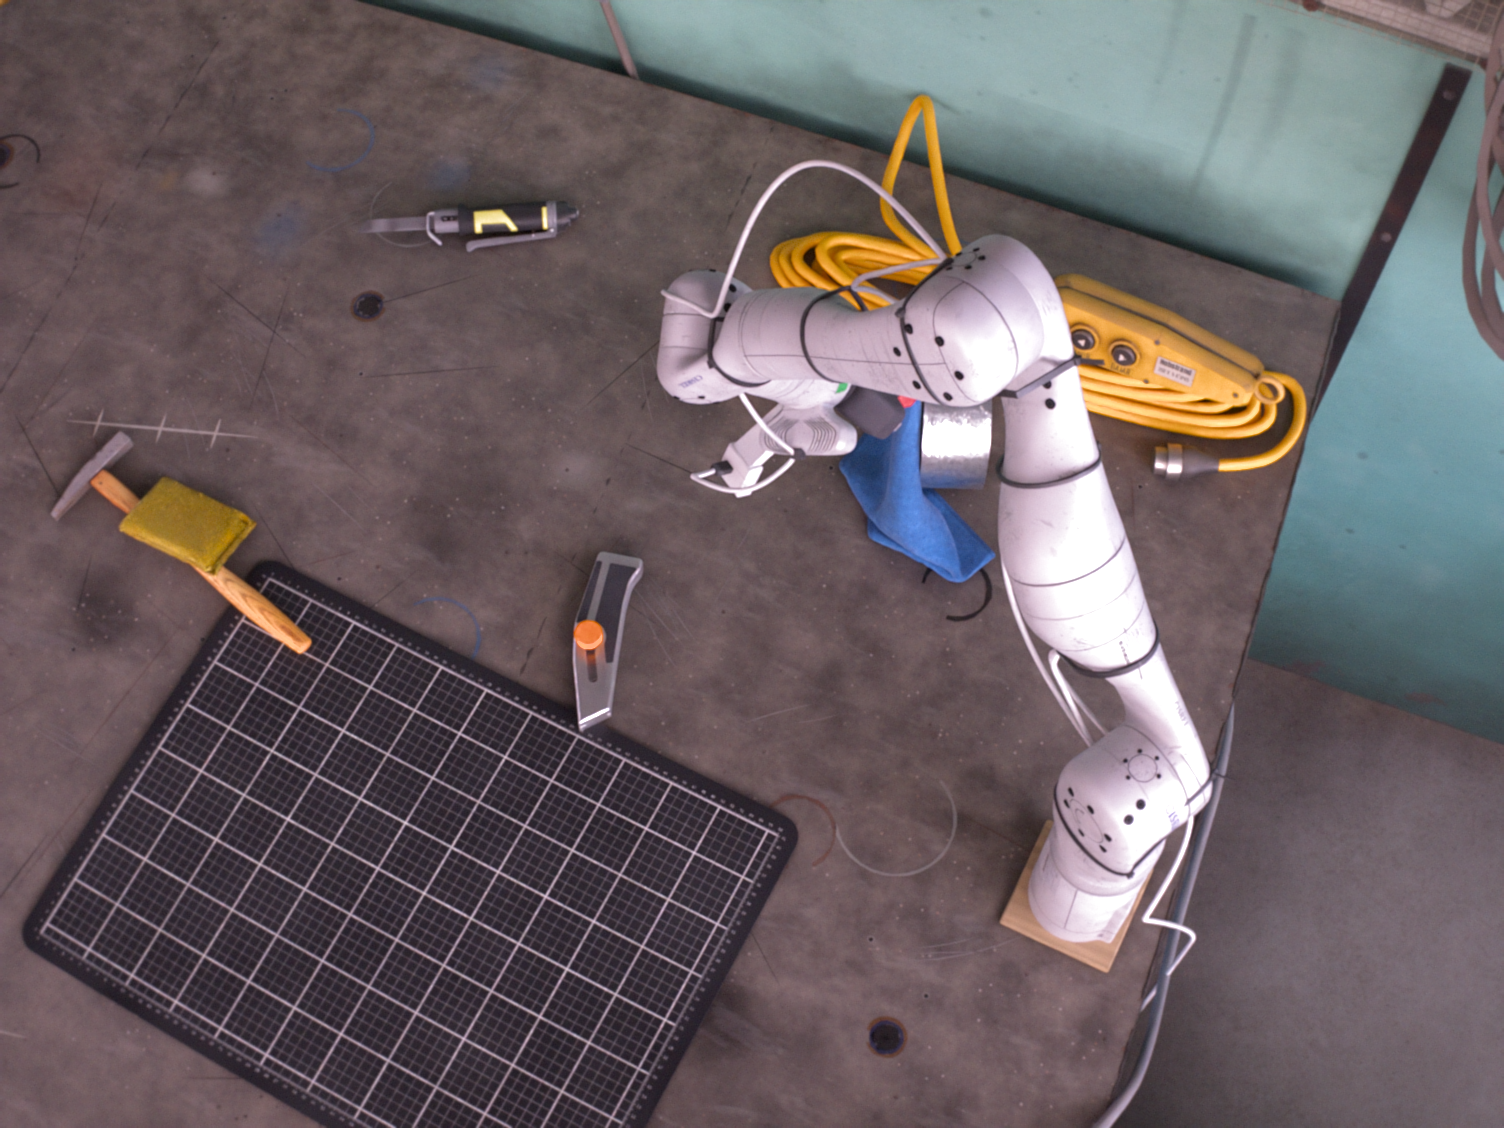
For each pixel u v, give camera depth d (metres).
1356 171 2.034
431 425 2.084
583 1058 1.797
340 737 1.927
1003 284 1.378
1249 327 2.157
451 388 2.103
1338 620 2.829
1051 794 1.921
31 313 2.138
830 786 1.920
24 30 2.317
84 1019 1.800
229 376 2.106
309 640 1.958
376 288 2.157
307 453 2.067
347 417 2.086
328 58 2.297
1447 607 2.693
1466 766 2.951
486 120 2.259
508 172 2.227
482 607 1.994
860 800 1.915
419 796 1.903
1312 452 2.499
